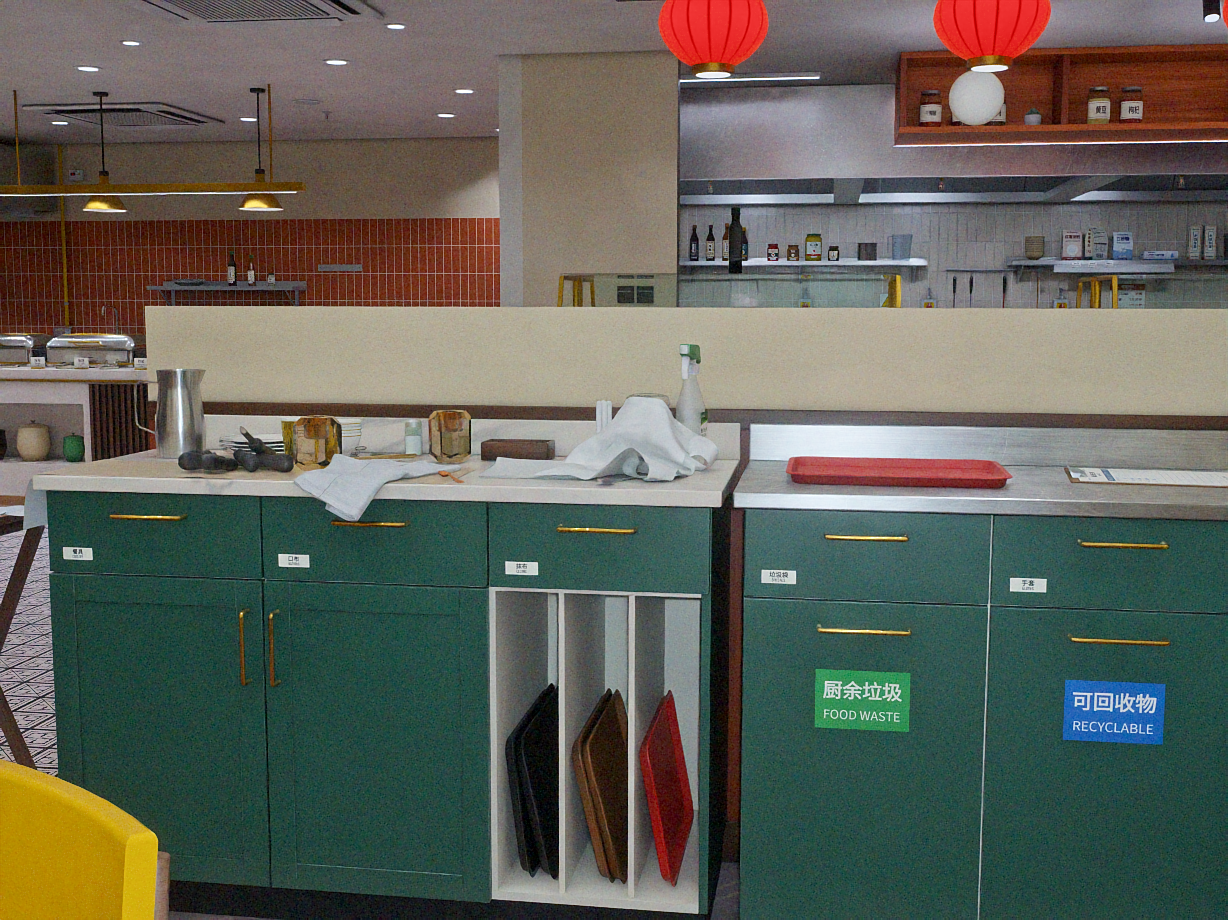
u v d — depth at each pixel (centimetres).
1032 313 285.7
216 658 267.0
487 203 1038.0
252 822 269.4
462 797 261.9
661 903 260.4
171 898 282.2
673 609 303.5
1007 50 456.6
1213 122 661.1
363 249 1057.3
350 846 267.1
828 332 292.7
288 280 1069.6
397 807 264.6
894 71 737.6
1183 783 240.7
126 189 803.4
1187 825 241.5
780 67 725.9
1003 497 239.9
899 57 695.5
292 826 268.1
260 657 265.1
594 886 267.4
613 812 279.6
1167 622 238.0
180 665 268.3
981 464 277.4
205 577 266.8
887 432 290.0
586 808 266.0
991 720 244.8
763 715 251.2
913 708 246.7
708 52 468.6
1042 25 455.1
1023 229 979.5
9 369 802.2
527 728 272.5
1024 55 672.6
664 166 684.8
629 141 686.1
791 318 293.6
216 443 314.1
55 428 836.6
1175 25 614.0
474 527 255.7
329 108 883.7
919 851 249.5
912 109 710.9
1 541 716.6
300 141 1055.3
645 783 263.7
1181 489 250.7
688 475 269.4
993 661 243.5
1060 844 245.3
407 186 1046.2
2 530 295.8
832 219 999.5
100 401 794.7
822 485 255.1
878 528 244.0
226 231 1072.9
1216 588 236.1
